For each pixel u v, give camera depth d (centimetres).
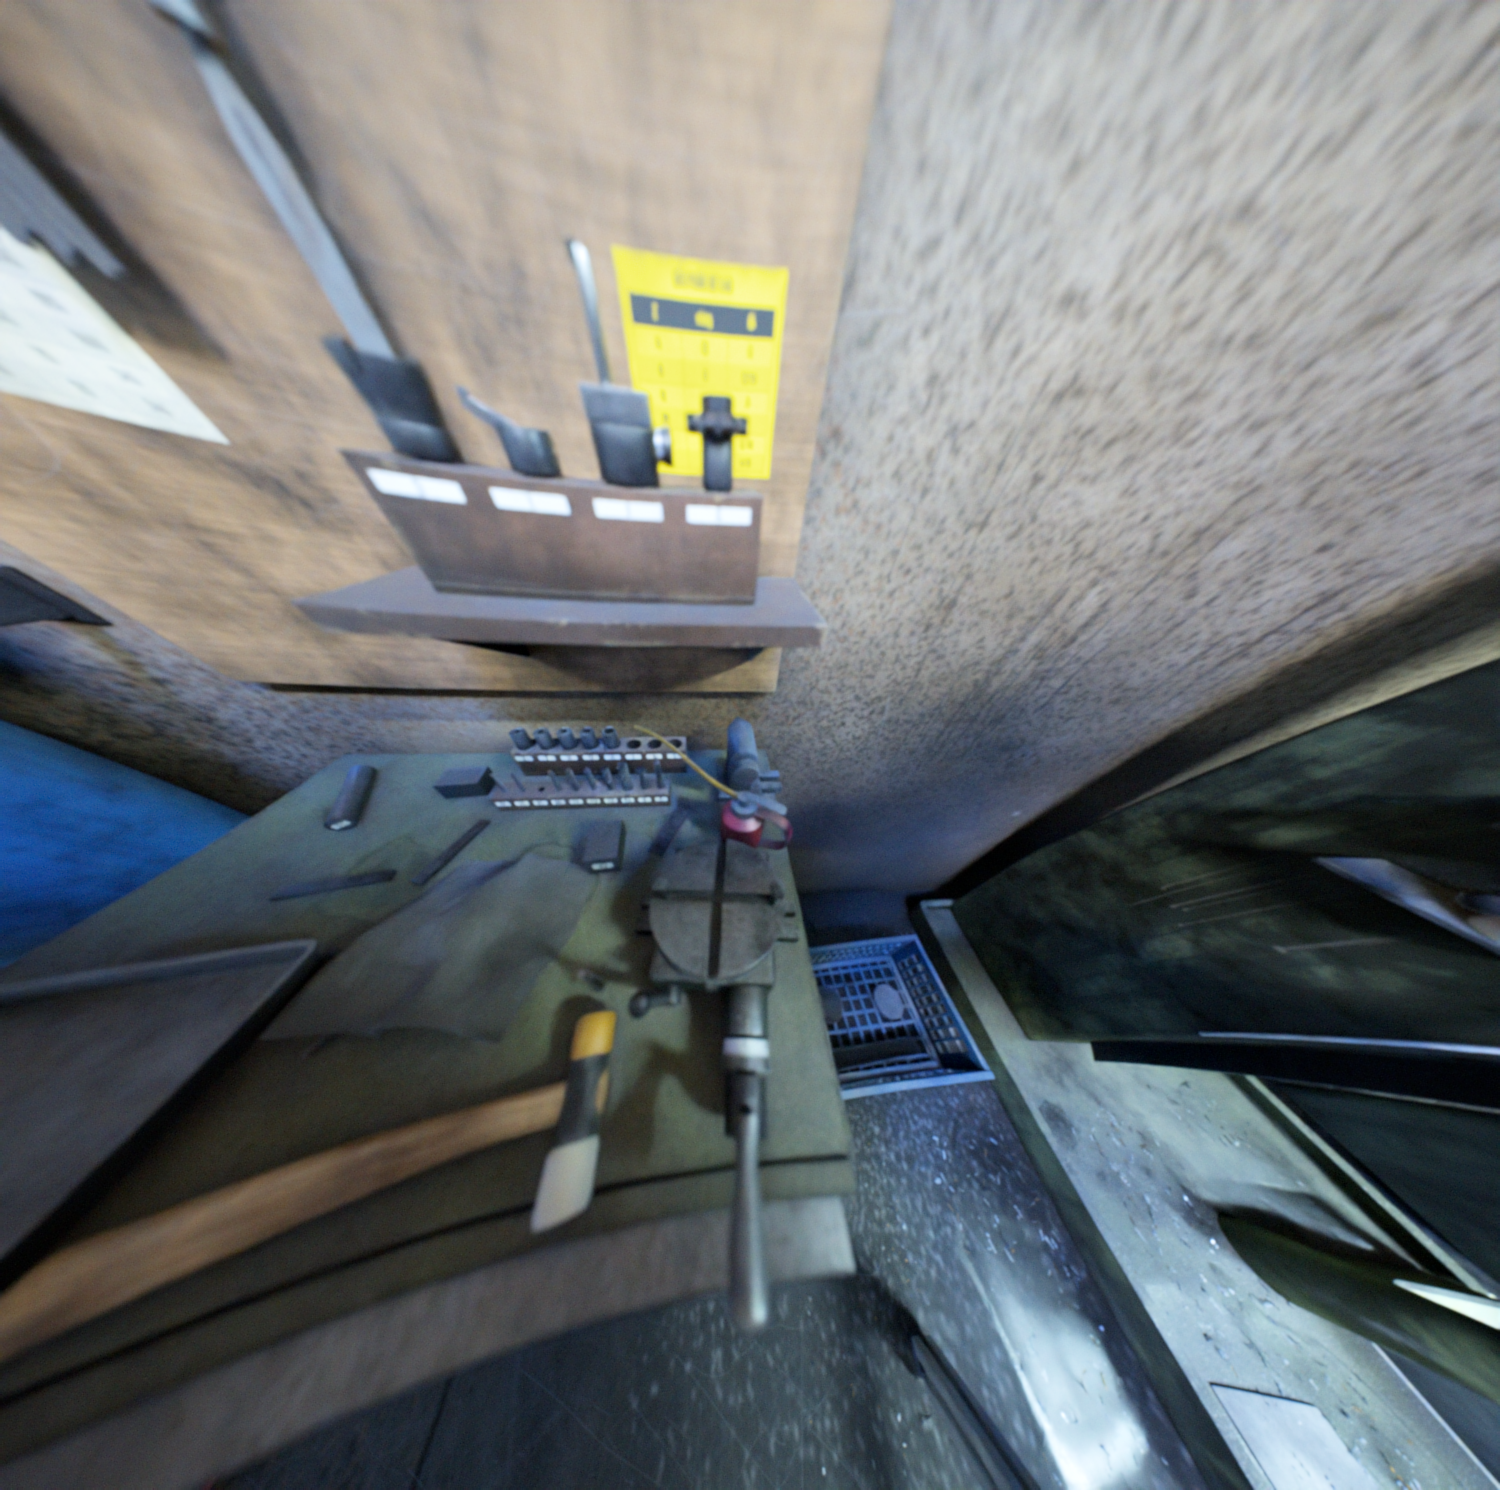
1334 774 52.5
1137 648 55.1
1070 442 36.7
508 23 22.6
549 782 50.4
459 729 58.0
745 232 25.7
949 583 45.0
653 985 34.1
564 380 29.2
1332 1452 68.1
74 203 26.6
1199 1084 92.7
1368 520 46.1
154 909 40.2
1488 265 34.6
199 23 22.0
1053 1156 79.8
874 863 110.3
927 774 75.7
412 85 23.5
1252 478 41.3
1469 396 39.8
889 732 64.8
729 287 26.8
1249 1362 71.0
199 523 36.2
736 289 26.9
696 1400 66.9
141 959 37.0
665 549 28.0
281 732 57.0
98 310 28.8
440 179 24.8
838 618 47.2
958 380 32.8
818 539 40.1
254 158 23.8
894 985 107.0
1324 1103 57.9
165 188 25.9
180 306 28.3
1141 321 32.5
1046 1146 80.9
